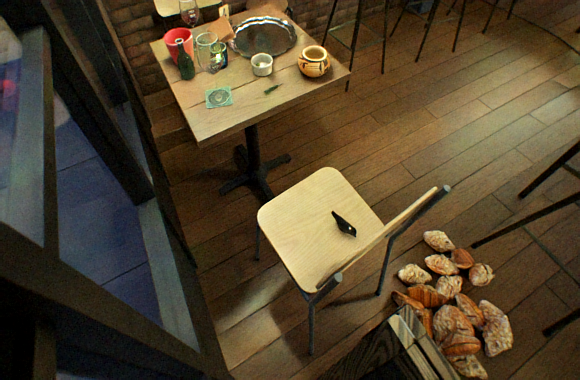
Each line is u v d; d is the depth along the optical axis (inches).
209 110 38.33
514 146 71.81
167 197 56.17
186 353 22.25
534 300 51.43
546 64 90.51
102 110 26.82
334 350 47.67
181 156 72.64
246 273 55.41
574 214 60.84
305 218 42.18
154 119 80.67
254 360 47.14
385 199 64.02
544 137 73.27
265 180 65.17
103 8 63.91
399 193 64.81
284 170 69.32
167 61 45.16
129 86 64.12
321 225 41.47
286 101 39.00
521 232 58.76
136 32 74.08
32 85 16.44
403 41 100.22
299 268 37.99
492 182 65.85
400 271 53.24
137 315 15.28
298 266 38.15
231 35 47.21
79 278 10.92
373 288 53.19
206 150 73.58
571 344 47.65
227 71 43.19
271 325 50.08
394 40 100.69
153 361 17.23
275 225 41.66
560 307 50.76
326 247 39.56
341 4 100.39
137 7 70.40
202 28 50.71
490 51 95.47
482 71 89.46
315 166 69.76
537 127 75.29
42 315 9.17
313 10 96.57
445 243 55.52
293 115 80.09
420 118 78.27
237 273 55.44
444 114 78.94
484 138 73.58
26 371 8.27
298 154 72.05
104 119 27.48
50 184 12.98
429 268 55.01
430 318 47.71
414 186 65.77
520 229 59.13
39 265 8.92
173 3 64.35
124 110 47.69
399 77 88.70
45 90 16.52
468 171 67.78
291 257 38.88
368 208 42.85
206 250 58.25
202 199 65.21
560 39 97.73
